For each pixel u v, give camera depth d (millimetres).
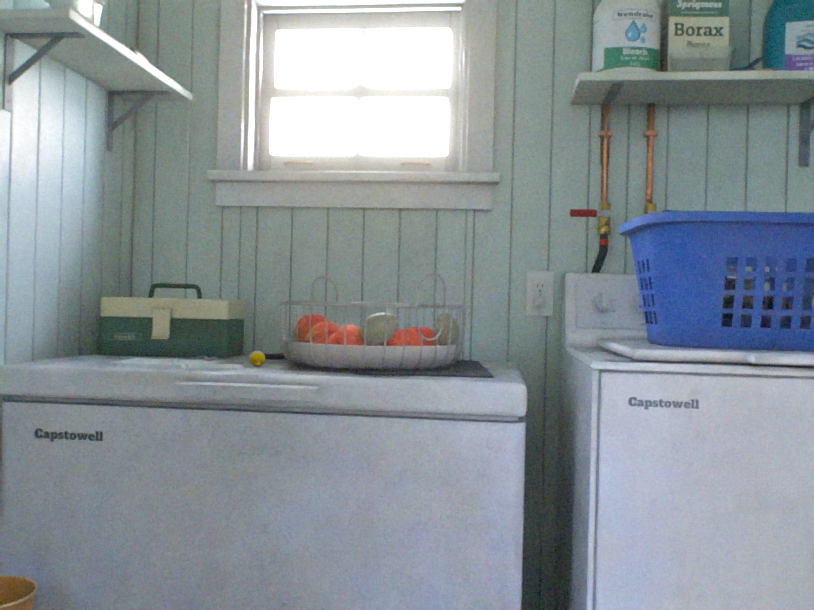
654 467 1301
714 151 1961
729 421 1288
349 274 2062
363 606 1416
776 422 1280
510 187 2017
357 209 2061
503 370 1661
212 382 1441
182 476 1455
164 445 1459
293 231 2080
